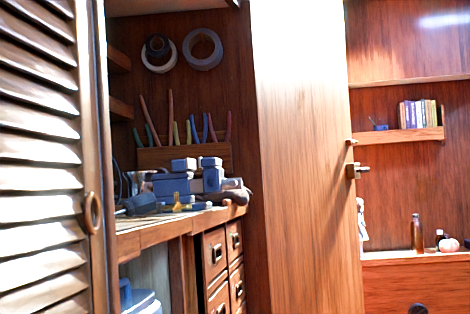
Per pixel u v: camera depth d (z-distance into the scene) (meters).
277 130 2.263
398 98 4.114
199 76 2.142
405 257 3.497
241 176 2.117
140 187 1.824
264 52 2.225
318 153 2.556
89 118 0.651
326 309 2.502
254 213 2.109
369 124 4.122
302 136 2.439
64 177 0.590
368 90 4.131
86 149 0.635
